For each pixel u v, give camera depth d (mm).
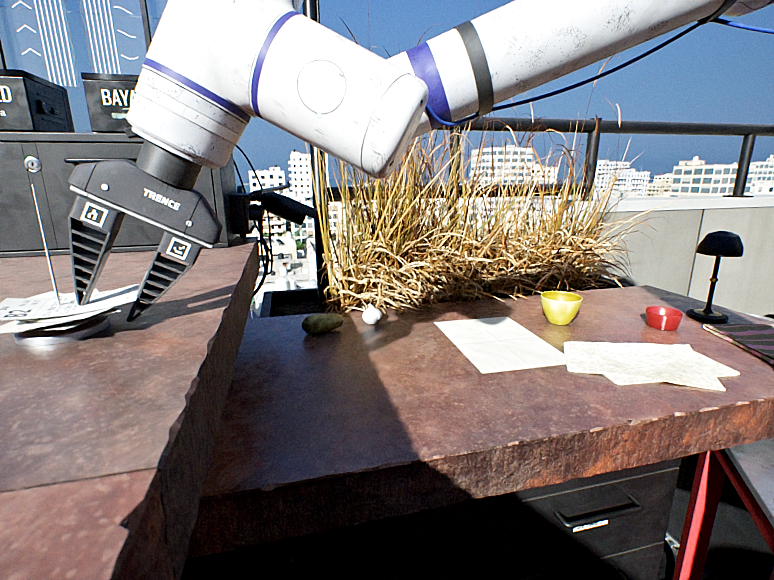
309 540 698
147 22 925
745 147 1857
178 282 626
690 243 1847
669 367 795
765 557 1103
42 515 192
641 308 1175
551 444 608
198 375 330
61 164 824
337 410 673
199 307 503
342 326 1055
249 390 740
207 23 341
